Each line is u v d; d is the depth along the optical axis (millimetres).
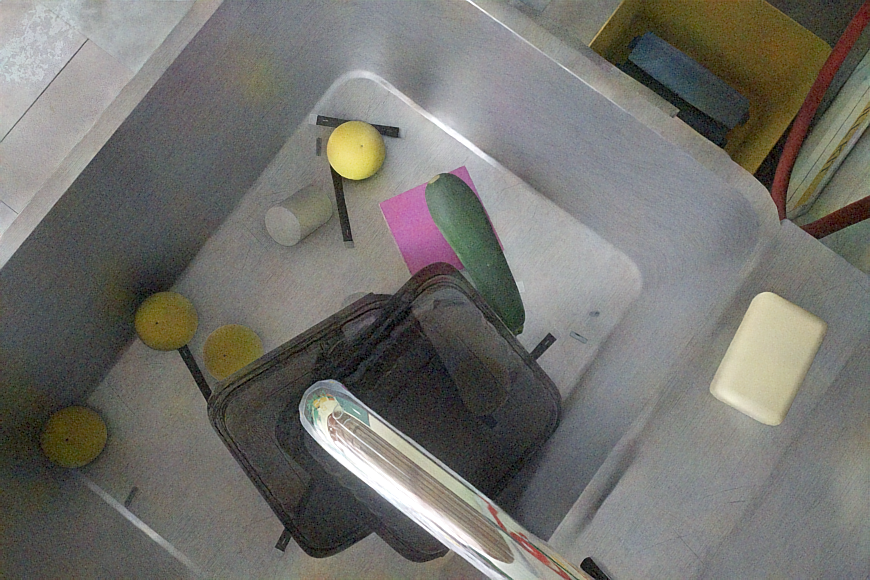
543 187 875
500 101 748
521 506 714
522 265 888
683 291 710
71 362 791
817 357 581
